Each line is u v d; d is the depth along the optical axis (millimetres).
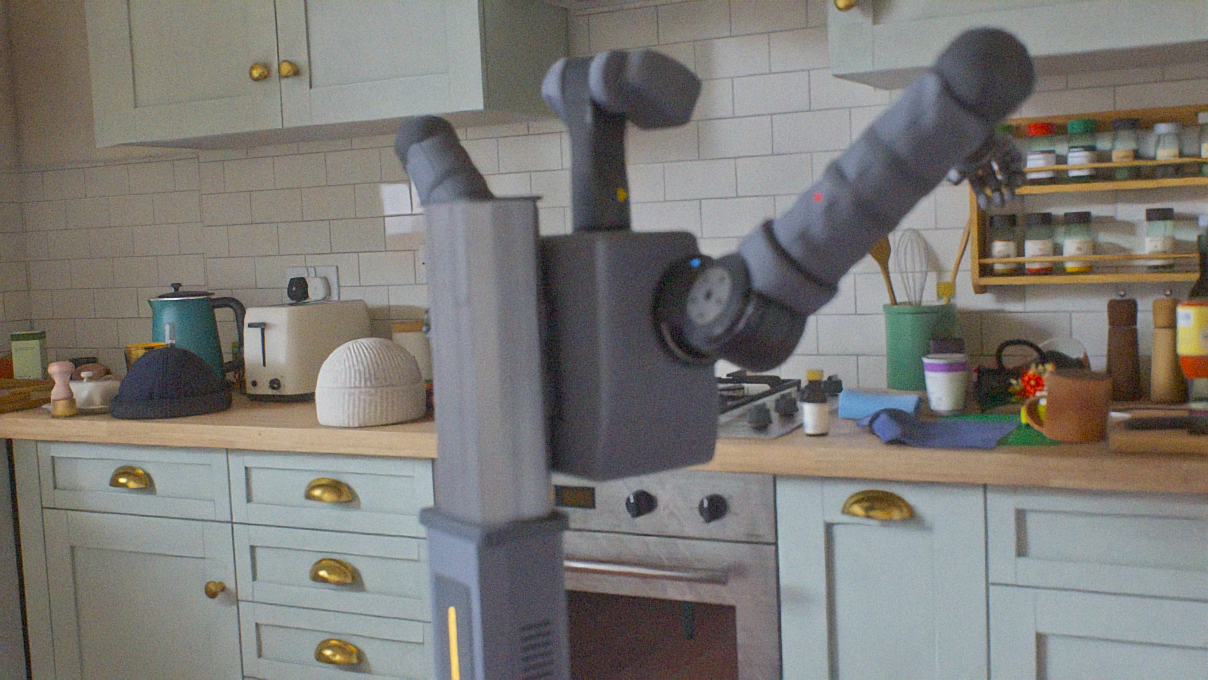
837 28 2094
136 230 3265
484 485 1424
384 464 2270
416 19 2461
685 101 1531
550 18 2617
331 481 2320
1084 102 2241
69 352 3413
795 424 2051
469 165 1872
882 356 2441
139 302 3283
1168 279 2143
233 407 2638
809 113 2461
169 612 2548
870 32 2071
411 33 2469
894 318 2279
